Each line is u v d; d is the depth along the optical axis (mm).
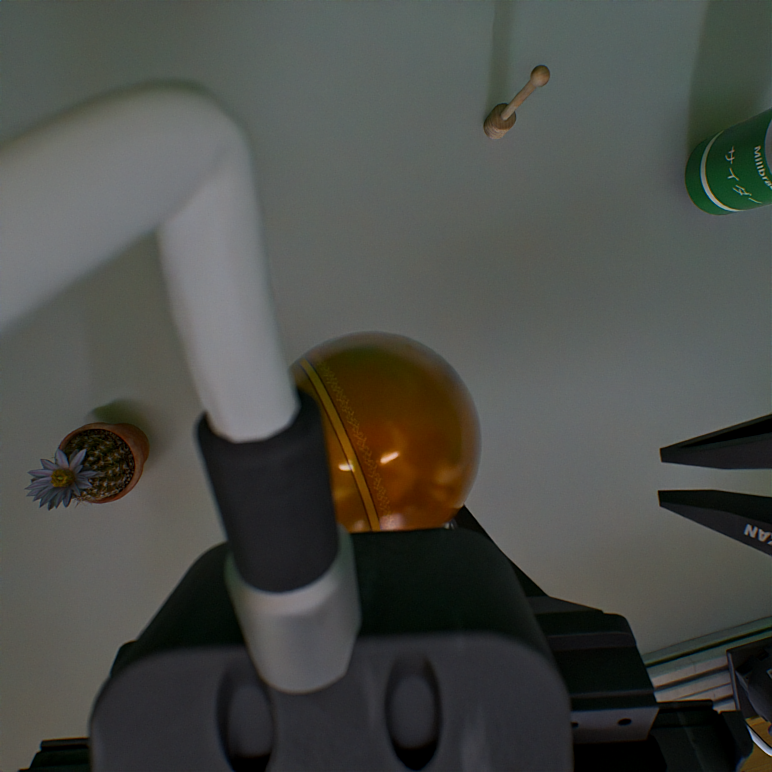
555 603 145
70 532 460
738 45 464
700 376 500
